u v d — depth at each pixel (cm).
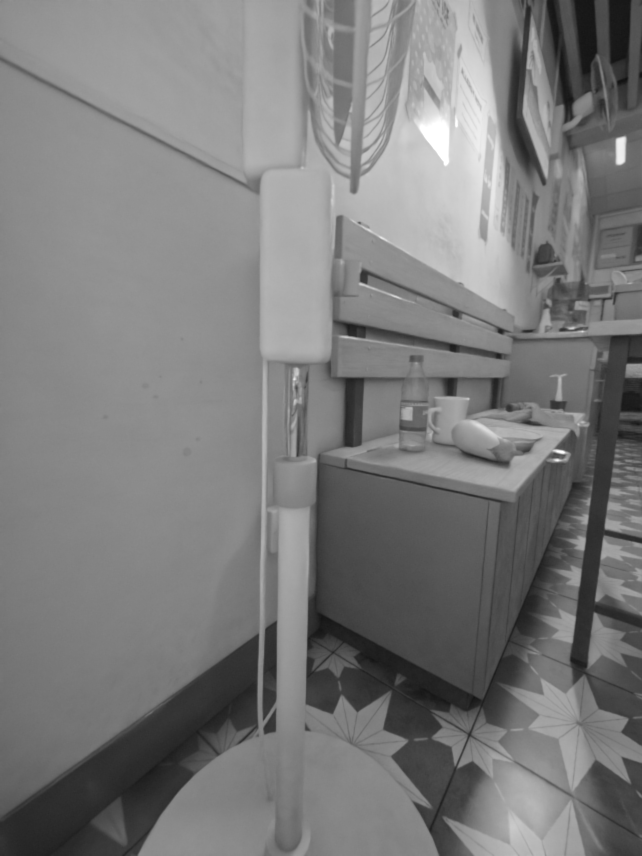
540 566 123.1
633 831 51.8
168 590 57.9
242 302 63.5
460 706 70.0
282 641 38.5
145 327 51.0
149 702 57.3
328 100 75.6
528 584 97.7
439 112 115.4
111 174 45.9
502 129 167.2
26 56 38.4
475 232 152.9
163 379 53.8
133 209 48.3
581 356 186.7
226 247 59.9
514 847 49.7
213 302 59.0
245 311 64.2
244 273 63.2
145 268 50.2
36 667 44.9
